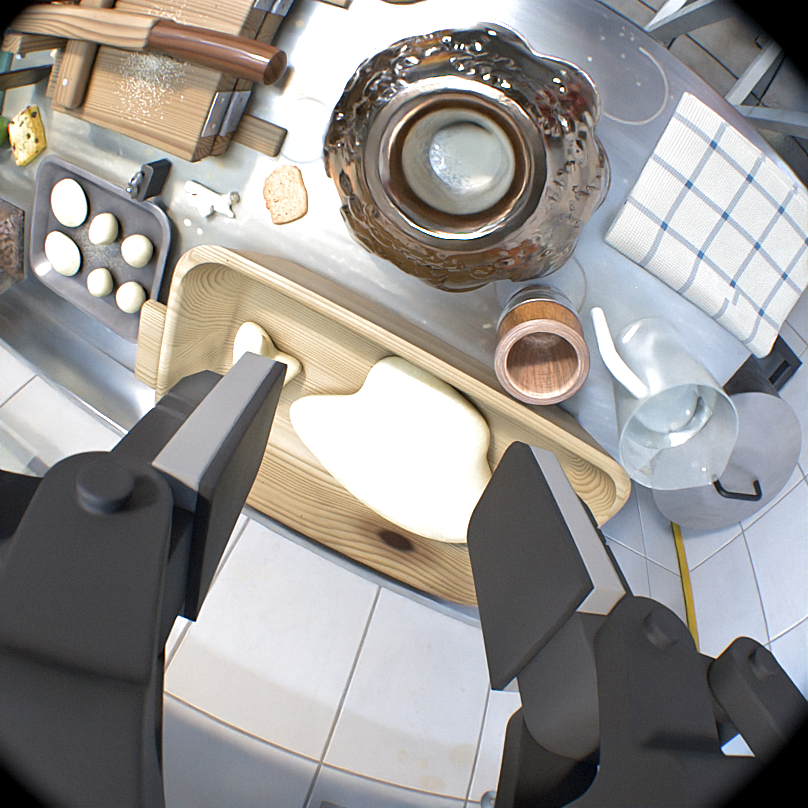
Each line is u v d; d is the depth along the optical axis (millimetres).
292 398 572
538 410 424
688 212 346
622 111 319
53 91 367
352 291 493
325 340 514
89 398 578
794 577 608
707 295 373
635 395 332
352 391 544
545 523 60
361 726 464
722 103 277
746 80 672
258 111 398
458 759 470
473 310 471
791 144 794
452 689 546
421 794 418
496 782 457
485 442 486
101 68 317
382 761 438
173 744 358
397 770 435
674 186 337
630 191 359
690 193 335
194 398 62
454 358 436
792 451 589
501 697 561
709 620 775
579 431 442
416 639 584
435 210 352
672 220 355
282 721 433
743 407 582
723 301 371
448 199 372
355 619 570
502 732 519
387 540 598
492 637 61
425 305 482
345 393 548
